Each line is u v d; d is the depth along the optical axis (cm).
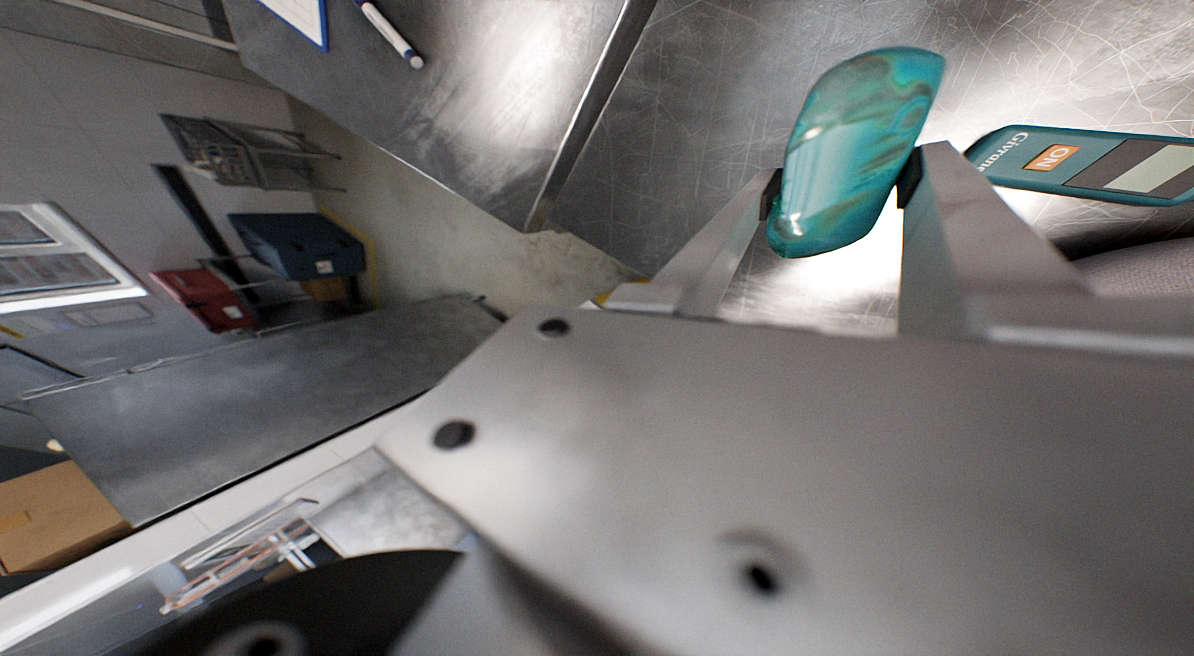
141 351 258.3
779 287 30.0
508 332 6.1
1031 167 17.4
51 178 153.4
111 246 189.5
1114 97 16.1
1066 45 16.0
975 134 19.0
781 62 21.4
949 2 17.0
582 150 32.2
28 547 68.1
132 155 163.6
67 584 63.1
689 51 23.5
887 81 7.2
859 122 7.7
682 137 27.0
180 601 118.4
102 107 145.2
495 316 206.3
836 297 28.0
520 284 173.5
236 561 122.6
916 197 8.1
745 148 25.2
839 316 28.8
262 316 286.9
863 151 8.4
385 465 152.8
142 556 69.2
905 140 8.2
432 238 191.7
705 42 22.8
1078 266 17.2
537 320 6.1
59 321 205.3
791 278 29.0
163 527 73.5
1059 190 17.6
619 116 28.6
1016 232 5.1
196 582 109.3
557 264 150.1
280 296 298.8
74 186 160.2
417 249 208.1
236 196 207.8
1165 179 15.6
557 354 5.0
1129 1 14.6
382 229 216.7
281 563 246.3
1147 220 17.7
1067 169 17.0
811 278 28.1
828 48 20.0
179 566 80.3
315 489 102.5
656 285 6.5
